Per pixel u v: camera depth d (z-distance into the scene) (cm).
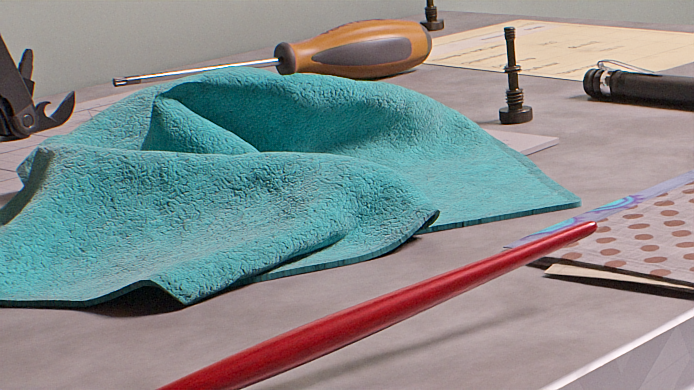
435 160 60.9
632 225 50.9
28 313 46.6
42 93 83.0
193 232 50.7
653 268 46.3
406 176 58.8
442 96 76.7
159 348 43.0
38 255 49.3
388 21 81.9
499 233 52.4
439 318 44.2
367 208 51.5
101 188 51.5
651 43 88.7
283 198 51.2
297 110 56.6
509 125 69.3
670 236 49.4
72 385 40.6
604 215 53.1
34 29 82.0
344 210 50.7
